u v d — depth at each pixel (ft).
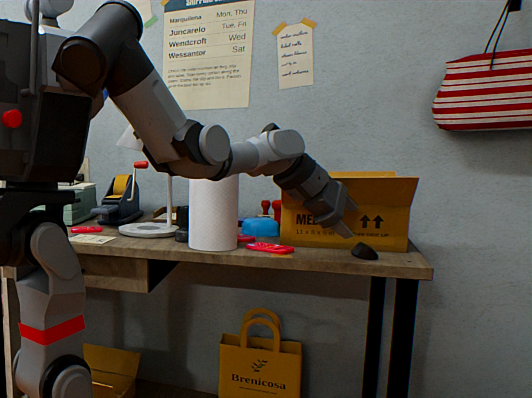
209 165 3.103
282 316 5.935
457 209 4.942
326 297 5.664
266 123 5.671
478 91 4.406
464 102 4.466
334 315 5.654
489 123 4.395
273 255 4.079
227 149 3.096
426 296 5.190
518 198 4.700
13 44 3.088
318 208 3.645
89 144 6.809
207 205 4.286
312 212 3.698
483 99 4.389
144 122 2.999
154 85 2.917
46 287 3.706
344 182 3.890
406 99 4.998
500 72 4.332
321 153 5.449
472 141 4.798
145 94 2.911
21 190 3.421
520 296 4.813
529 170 4.629
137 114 2.987
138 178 6.542
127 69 2.860
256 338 5.828
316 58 5.323
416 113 4.976
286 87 5.506
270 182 5.754
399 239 3.945
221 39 5.754
